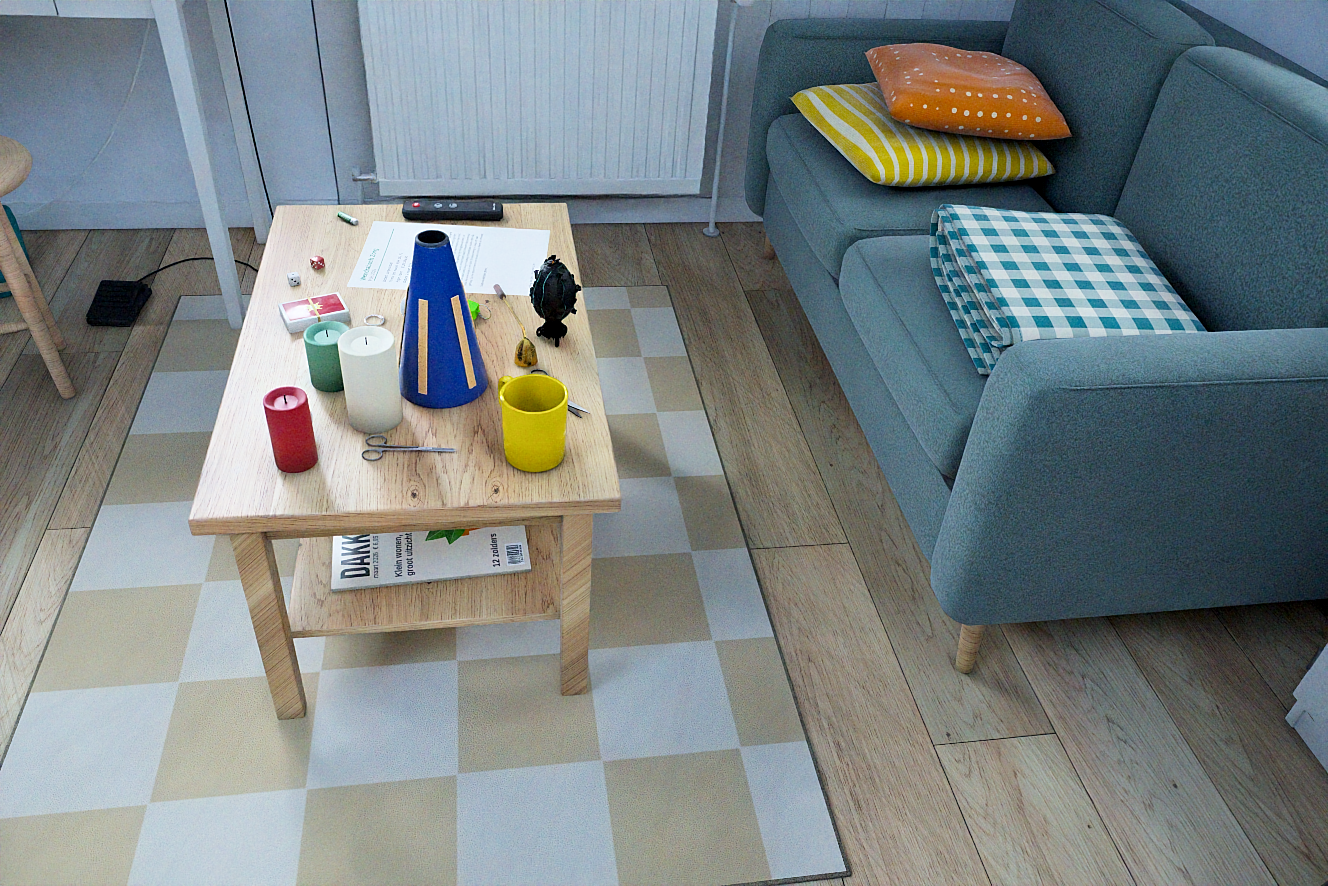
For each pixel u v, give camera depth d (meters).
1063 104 2.031
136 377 2.091
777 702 1.562
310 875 1.306
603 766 1.457
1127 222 1.857
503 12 2.281
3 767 1.394
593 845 1.363
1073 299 1.506
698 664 1.609
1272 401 1.315
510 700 1.533
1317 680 1.515
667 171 2.570
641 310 2.406
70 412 1.992
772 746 1.501
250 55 2.360
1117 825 1.445
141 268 2.416
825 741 1.521
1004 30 2.334
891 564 1.817
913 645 1.676
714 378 2.223
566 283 1.464
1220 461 1.362
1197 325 1.482
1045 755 1.527
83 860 1.302
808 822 1.410
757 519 1.885
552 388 1.303
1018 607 1.491
